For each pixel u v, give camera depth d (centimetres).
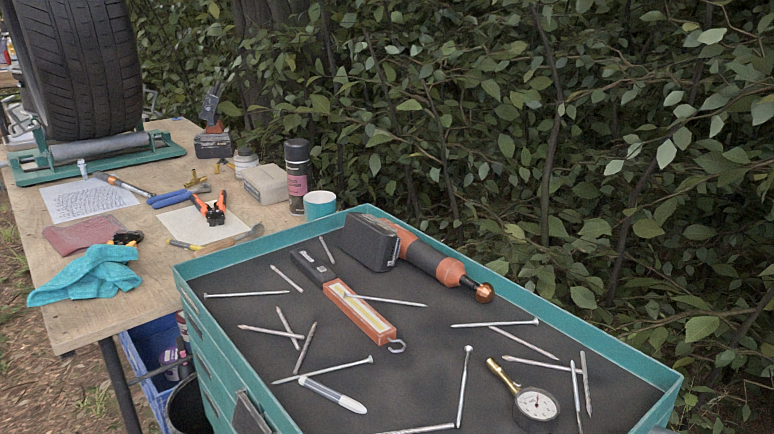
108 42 131.7
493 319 83.0
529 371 72.1
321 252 102.5
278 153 289.3
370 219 98.2
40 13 121.5
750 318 108.0
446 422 63.7
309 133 283.2
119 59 135.1
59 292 97.5
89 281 98.9
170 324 211.2
